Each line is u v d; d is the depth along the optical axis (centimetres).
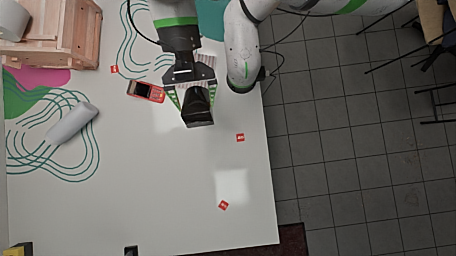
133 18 83.4
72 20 69.1
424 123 150.2
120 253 77.2
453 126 153.5
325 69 156.2
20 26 60.4
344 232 148.2
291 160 151.6
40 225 77.9
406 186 150.4
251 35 57.7
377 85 155.5
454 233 148.3
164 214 78.2
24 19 61.5
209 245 77.5
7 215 77.9
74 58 70.5
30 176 79.1
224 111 80.9
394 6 31.6
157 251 77.3
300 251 146.7
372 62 156.7
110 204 78.4
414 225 148.6
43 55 68.6
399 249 147.4
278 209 149.2
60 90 81.4
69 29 68.0
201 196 78.7
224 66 82.2
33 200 78.5
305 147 152.2
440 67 156.5
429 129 153.3
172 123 80.6
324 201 149.6
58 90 81.4
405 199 149.8
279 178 150.7
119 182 79.0
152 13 34.6
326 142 152.5
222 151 79.9
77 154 79.7
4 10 56.2
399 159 151.8
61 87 81.4
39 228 77.8
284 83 155.4
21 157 79.6
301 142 152.5
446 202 149.7
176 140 80.1
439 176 151.0
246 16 56.6
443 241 147.9
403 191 150.2
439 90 155.3
